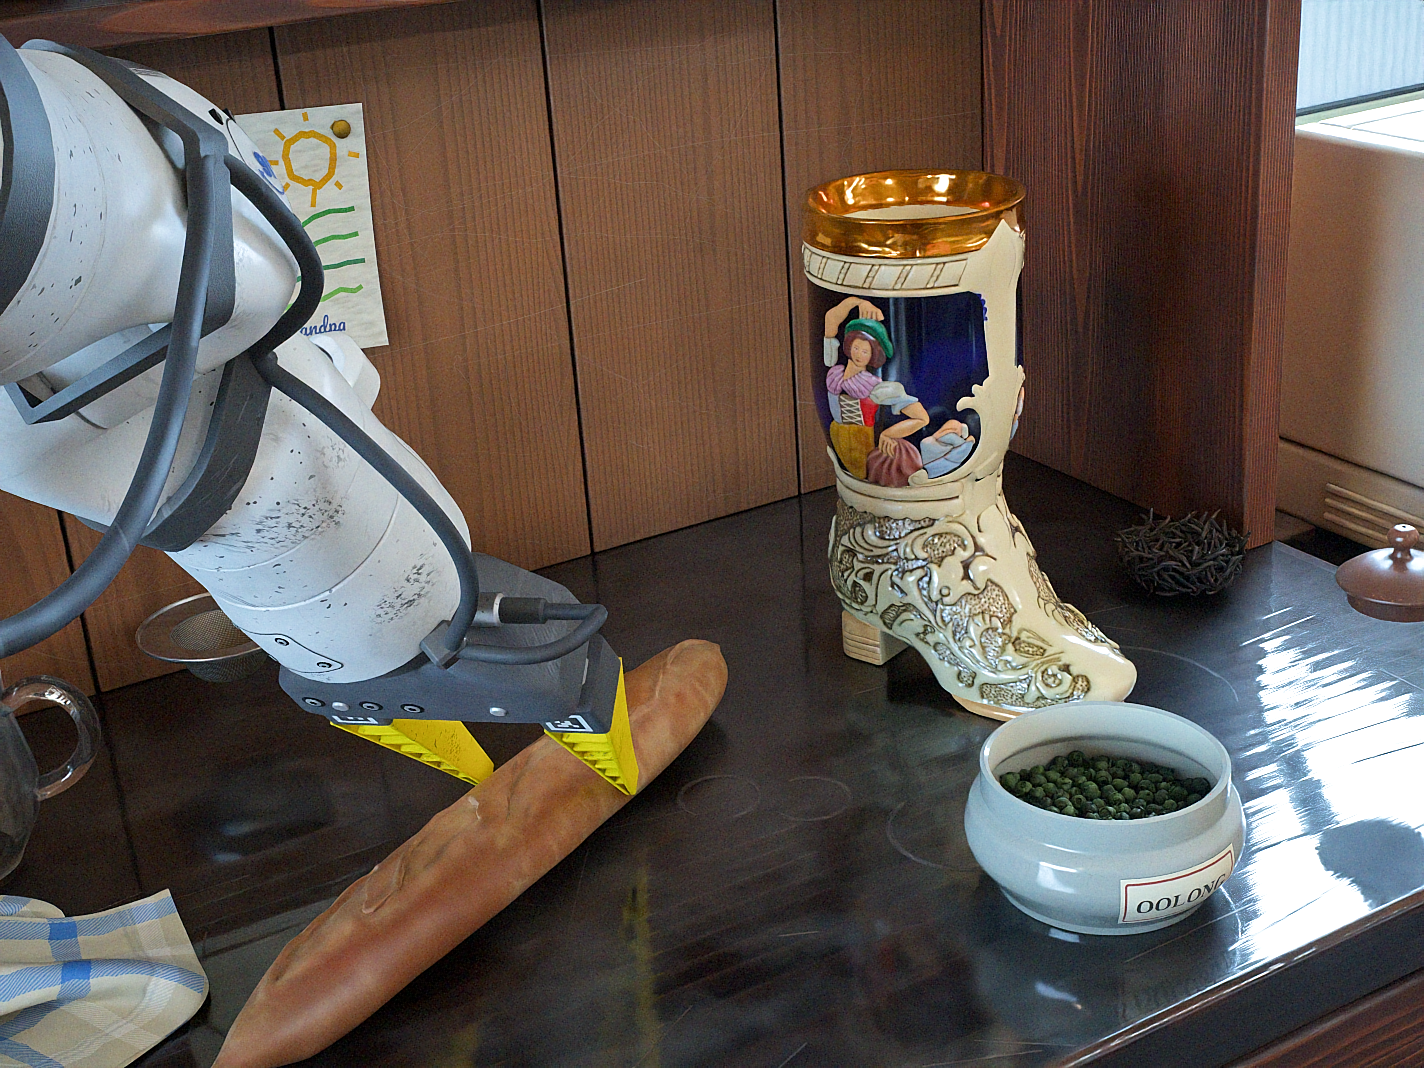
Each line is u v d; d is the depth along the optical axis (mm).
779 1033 659
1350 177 1102
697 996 681
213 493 495
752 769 824
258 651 850
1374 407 1129
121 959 688
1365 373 1129
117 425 469
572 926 725
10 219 323
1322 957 687
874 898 729
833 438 839
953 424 813
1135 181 996
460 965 707
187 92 451
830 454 857
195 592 939
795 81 1021
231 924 742
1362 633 904
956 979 680
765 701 880
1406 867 726
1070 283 1062
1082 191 1034
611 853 770
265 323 456
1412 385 1100
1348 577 796
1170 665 887
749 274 1044
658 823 789
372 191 922
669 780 820
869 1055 645
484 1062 655
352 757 857
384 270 937
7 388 430
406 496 515
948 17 1058
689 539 1059
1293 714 838
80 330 384
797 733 851
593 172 978
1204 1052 670
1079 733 759
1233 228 944
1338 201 1114
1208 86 934
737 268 1039
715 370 1052
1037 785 749
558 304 991
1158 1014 656
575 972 699
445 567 585
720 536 1060
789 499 1103
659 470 1054
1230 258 950
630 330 1017
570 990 689
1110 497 1075
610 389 1022
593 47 956
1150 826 674
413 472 572
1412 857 732
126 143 397
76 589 307
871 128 1055
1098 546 1015
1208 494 1008
